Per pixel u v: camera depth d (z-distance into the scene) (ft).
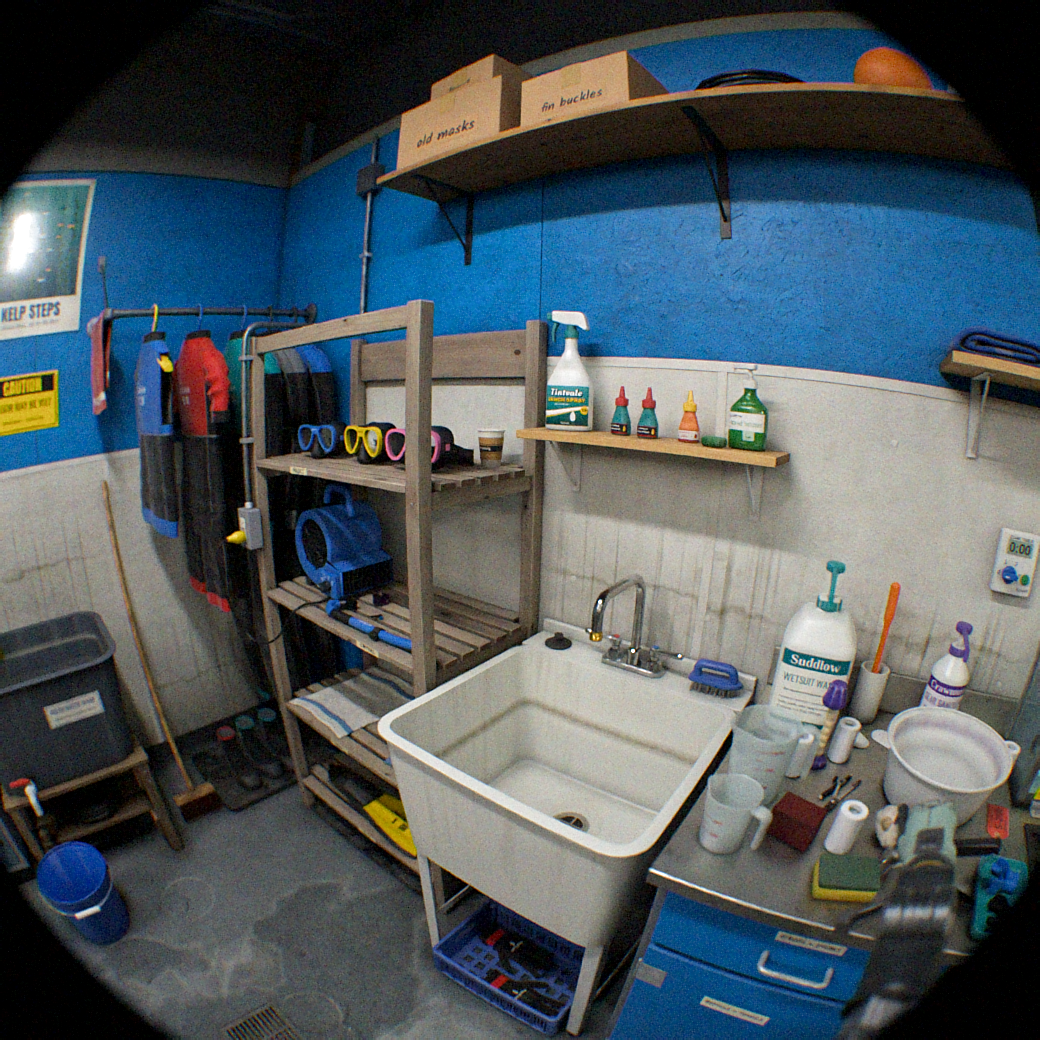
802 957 1.691
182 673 6.402
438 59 4.859
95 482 5.089
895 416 2.814
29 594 4.459
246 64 4.947
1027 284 1.993
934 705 2.569
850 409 2.997
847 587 3.208
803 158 2.722
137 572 5.730
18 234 3.384
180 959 3.214
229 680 7.056
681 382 3.684
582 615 4.575
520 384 4.518
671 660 4.067
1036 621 2.325
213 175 5.279
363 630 4.315
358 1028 3.022
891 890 1.034
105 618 5.387
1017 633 2.428
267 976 3.364
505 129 3.345
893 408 2.812
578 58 3.480
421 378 3.289
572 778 4.345
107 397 5.028
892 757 2.217
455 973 3.630
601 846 2.308
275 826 5.461
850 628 2.767
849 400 2.989
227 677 7.025
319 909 4.356
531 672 4.452
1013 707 2.423
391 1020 3.171
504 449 4.748
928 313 2.520
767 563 3.544
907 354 2.681
